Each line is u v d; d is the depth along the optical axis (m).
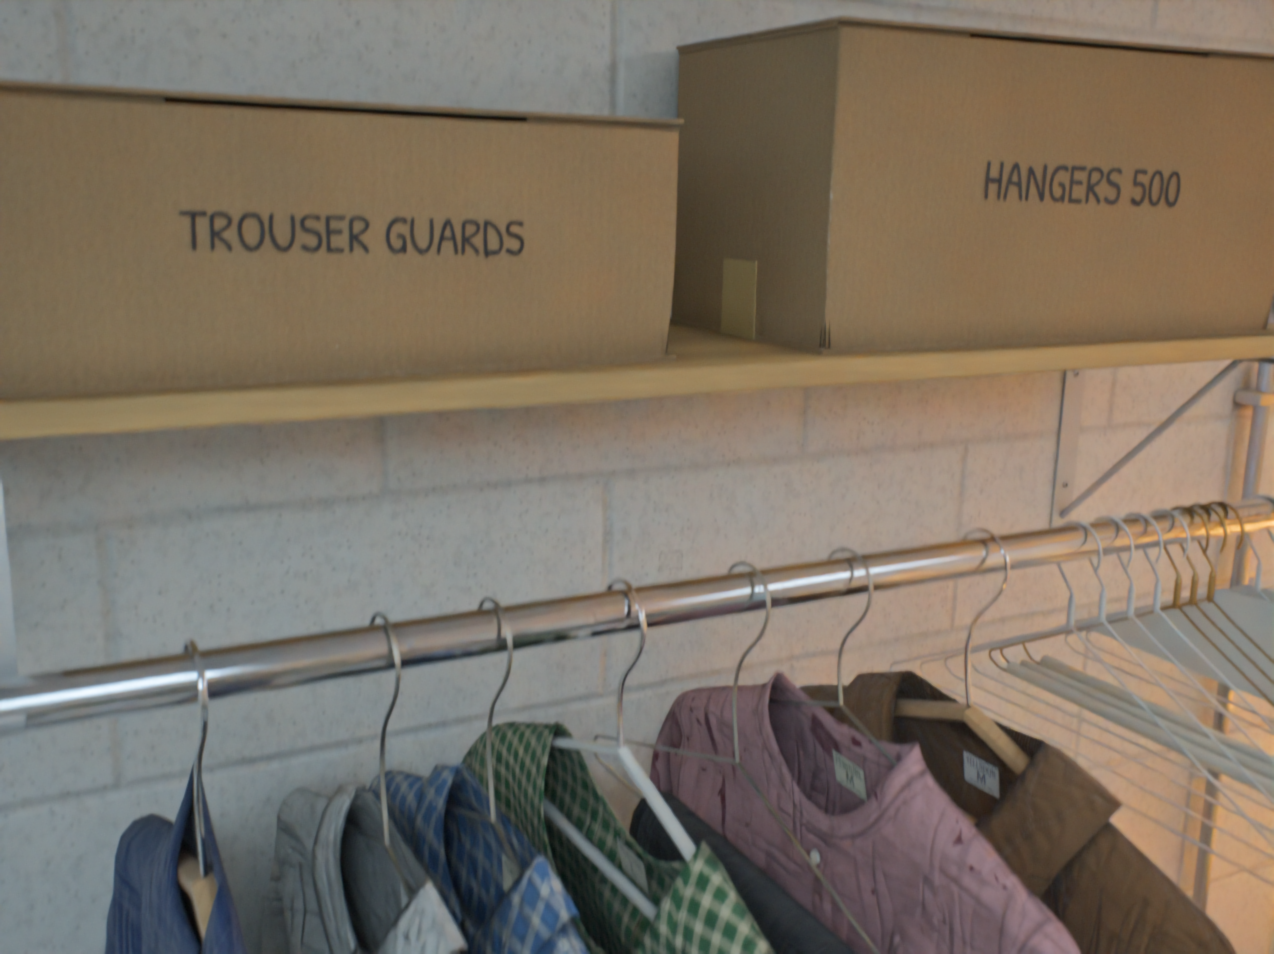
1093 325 1.005
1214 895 1.677
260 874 1.036
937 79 0.891
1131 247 1.004
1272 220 1.070
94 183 0.646
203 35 0.890
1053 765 0.868
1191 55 1.023
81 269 0.651
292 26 0.917
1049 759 0.872
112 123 0.645
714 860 0.716
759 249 0.956
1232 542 1.550
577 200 0.784
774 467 1.201
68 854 0.960
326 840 0.792
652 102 1.064
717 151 0.999
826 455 1.227
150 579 0.947
